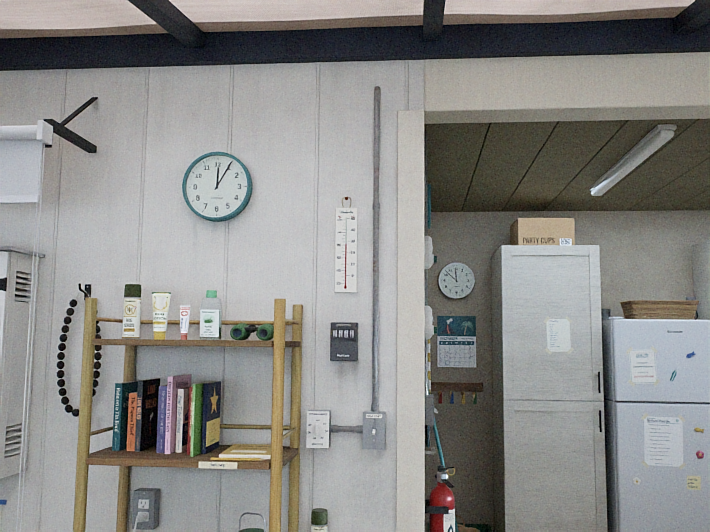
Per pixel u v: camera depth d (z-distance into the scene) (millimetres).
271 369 2274
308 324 2280
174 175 2380
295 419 2211
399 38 2321
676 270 4782
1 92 2473
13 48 2444
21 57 2437
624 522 3963
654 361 4047
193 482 2256
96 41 2418
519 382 4216
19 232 2407
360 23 2297
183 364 2302
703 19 2084
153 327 2156
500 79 2315
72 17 2171
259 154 2361
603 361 4317
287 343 2013
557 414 4175
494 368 4701
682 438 3985
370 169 2320
